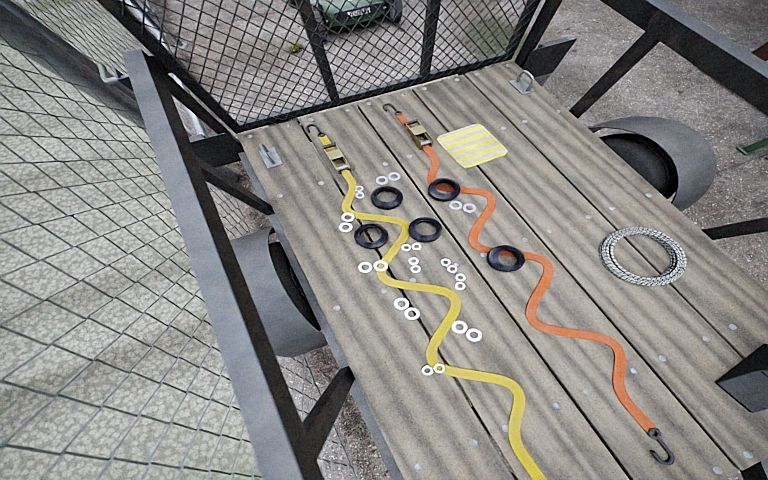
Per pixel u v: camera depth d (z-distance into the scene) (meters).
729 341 0.545
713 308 0.568
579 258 0.610
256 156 0.721
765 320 0.558
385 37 1.481
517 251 0.587
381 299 0.580
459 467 0.473
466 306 0.573
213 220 0.371
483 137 0.734
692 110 1.272
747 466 0.470
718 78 0.485
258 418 0.271
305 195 0.676
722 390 0.512
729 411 0.500
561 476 0.467
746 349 0.538
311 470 0.271
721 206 1.086
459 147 0.722
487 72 0.829
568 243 0.623
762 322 0.557
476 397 0.512
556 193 0.672
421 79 0.801
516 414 0.499
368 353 0.541
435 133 0.744
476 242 0.623
